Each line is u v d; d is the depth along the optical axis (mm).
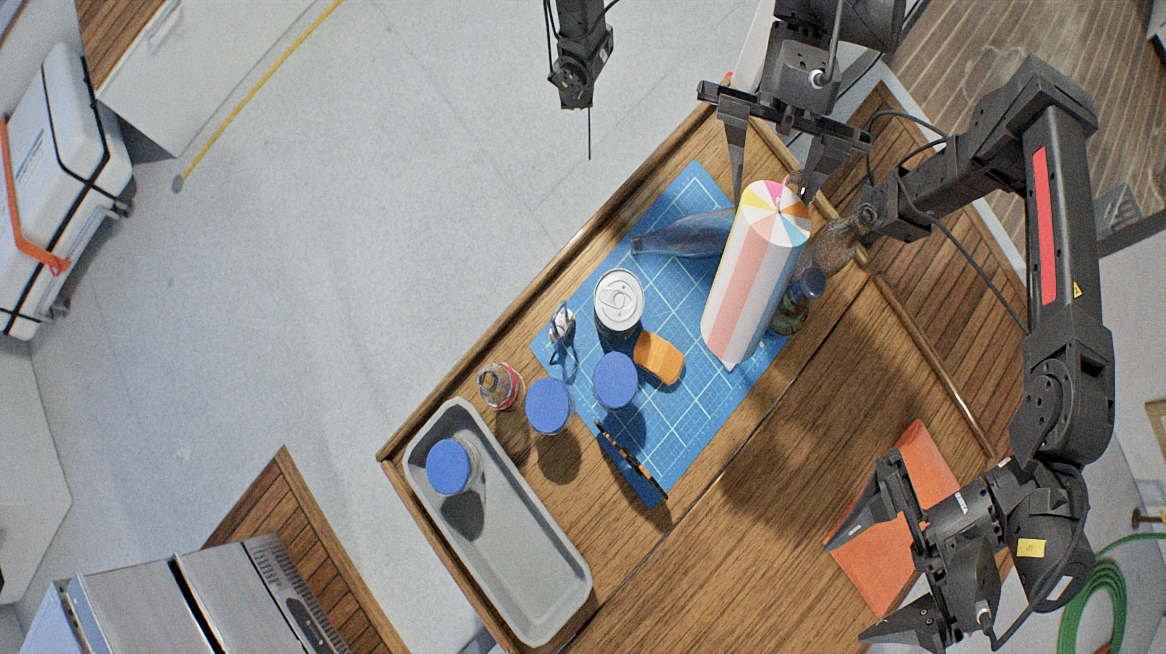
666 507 754
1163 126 1630
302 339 1558
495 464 767
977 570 304
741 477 757
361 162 1639
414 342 1549
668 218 815
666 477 759
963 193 530
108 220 1647
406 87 1675
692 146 835
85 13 1265
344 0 1741
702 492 768
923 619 402
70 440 1520
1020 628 1358
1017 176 442
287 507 1480
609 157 1620
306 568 1452
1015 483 345
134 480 1497
